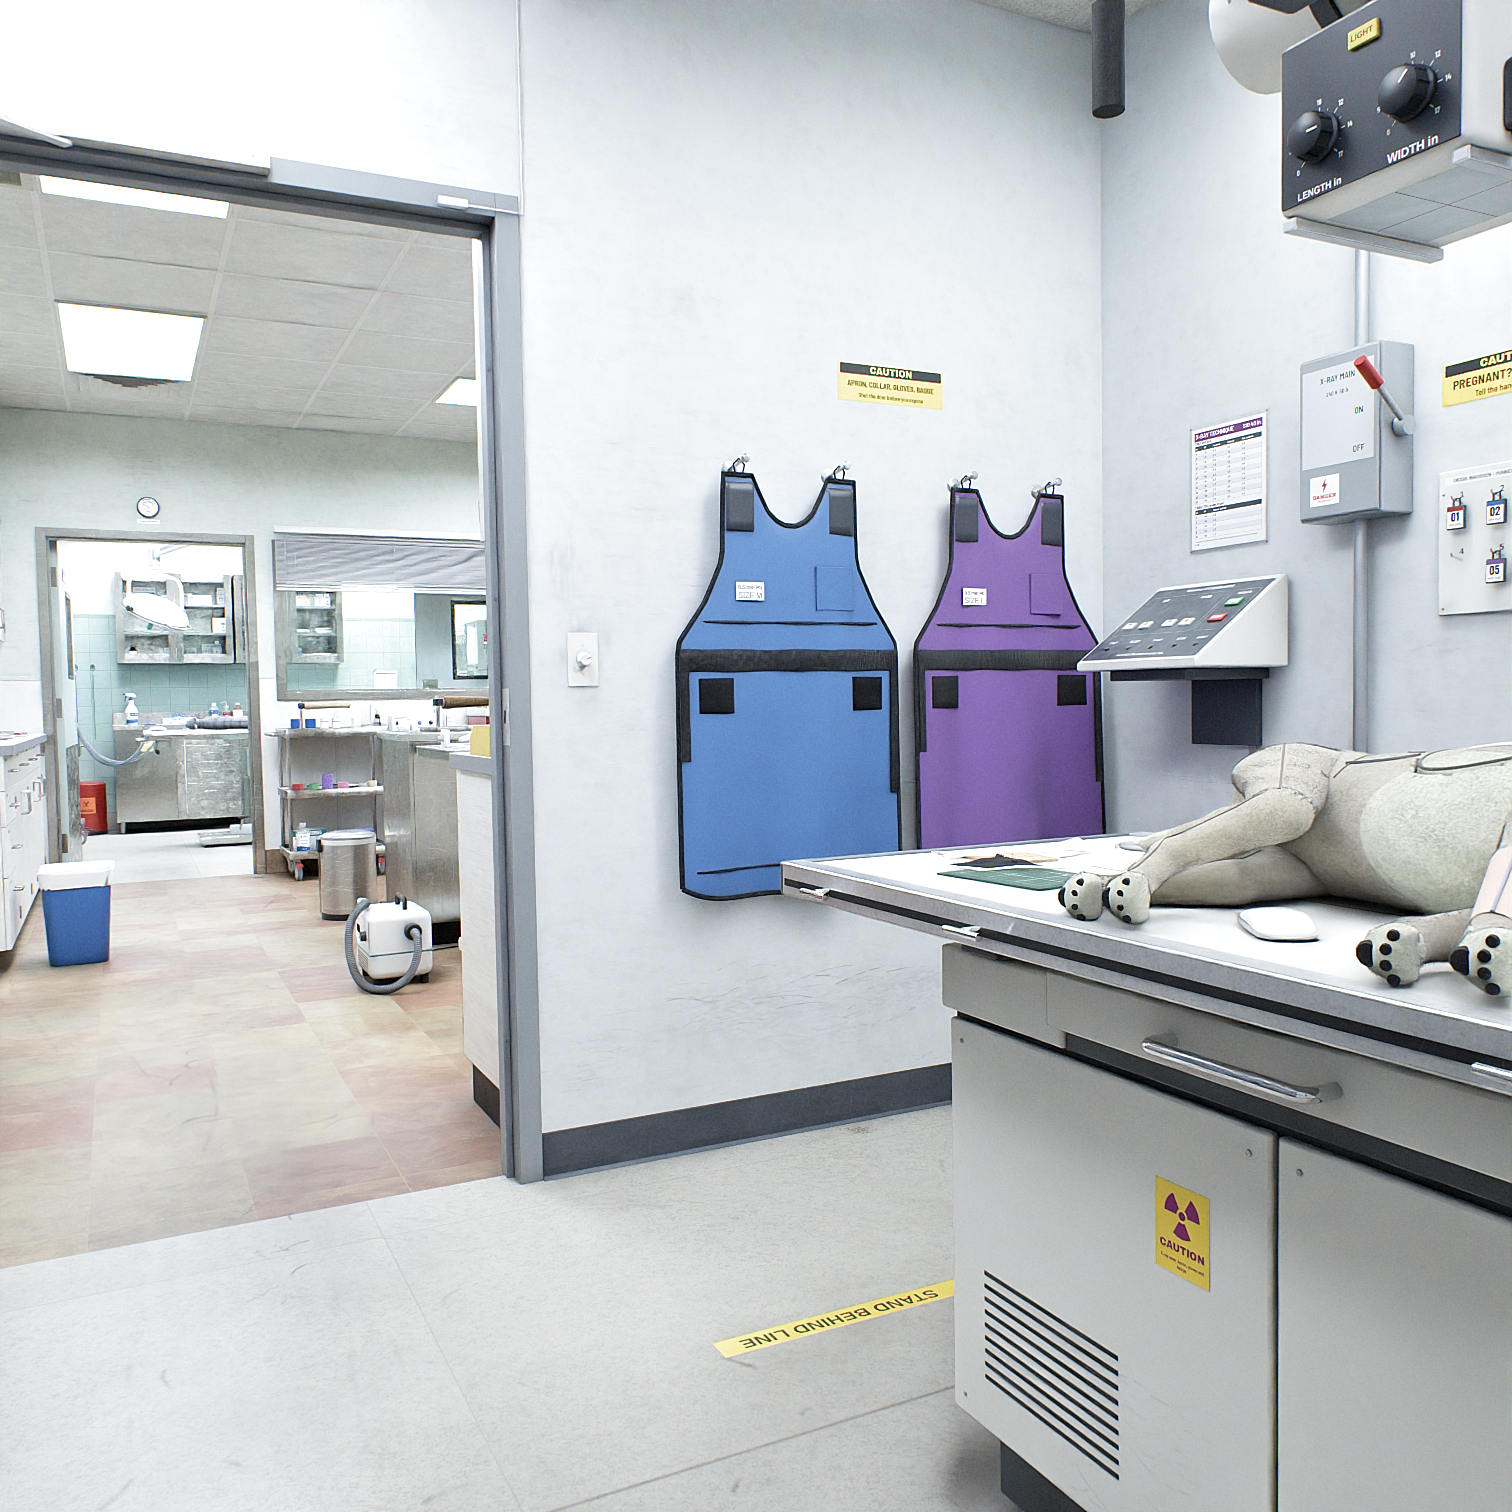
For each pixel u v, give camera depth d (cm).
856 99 300.7
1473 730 247.8
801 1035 302.5
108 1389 192.8
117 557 1083.5
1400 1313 103.2
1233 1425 119.5
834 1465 170.5
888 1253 235.1
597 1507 162.5
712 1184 270.0
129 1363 200.4
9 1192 272.5
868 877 158.5
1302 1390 112.2
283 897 687.9
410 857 536.7
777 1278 225.7
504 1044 274.1
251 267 496.9
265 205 250.2
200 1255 239.5
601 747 277.7
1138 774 329.7
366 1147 296.4
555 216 269.2
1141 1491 130.9
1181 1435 125.5
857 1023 309.3
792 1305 215.6
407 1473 170.4
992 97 318.0
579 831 276.1
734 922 293.5
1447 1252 99.3
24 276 502.4
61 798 748.2
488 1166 282.8
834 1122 306.2
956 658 312.2
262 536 779.5
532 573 269.6
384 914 463.6
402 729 775.5
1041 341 327.3
